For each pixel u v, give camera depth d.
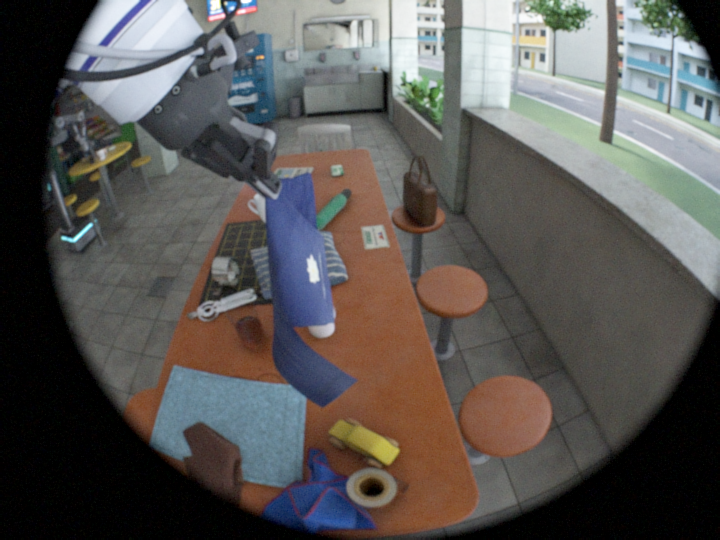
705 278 0.474
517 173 1.711
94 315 1.296
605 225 1.013
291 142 4.594
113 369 0.995
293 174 1.492
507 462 0.816
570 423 0.912
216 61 0.154
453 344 1.451
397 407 0.495
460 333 1.514
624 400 0.741
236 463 0.333
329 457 0.389
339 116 6.084
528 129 1.716
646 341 0.718
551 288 1.399
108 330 1.233
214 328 0.644
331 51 5.960
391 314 0.726
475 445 0.614
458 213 2.636
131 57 0.105
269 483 0.315
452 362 1.348
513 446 0.586
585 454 0.734
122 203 2.849
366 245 0.986
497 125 1.767
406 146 4.275
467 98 2.205
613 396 0.813
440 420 0.463
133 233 2.283
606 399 0.850
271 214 0.314
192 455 0.319
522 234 1.697
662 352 0.623
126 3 0.097
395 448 0.386
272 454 0.374
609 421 0.782
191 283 1.790
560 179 1.309
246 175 0.270
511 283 1.837
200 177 3.481
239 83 5.219
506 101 2.255
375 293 0.793
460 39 2.031
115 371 0.990
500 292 1.773
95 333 1.166
